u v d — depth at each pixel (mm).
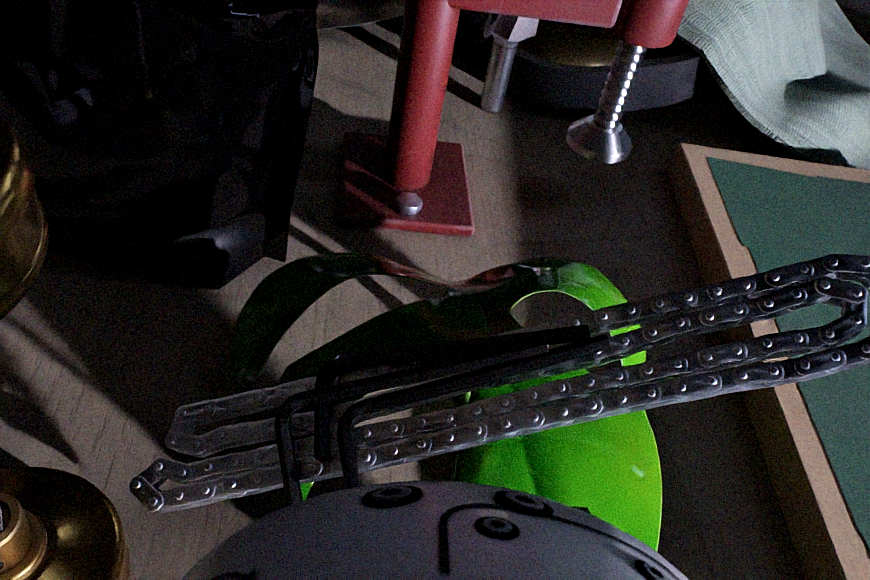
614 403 210
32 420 249
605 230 369
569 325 221
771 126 429
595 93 423
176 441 230
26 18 232
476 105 433
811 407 281
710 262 348
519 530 84
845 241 360
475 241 348
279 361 282
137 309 289
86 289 292
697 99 480
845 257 214
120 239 284
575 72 413
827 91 456
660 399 208
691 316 216
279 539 85
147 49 232
